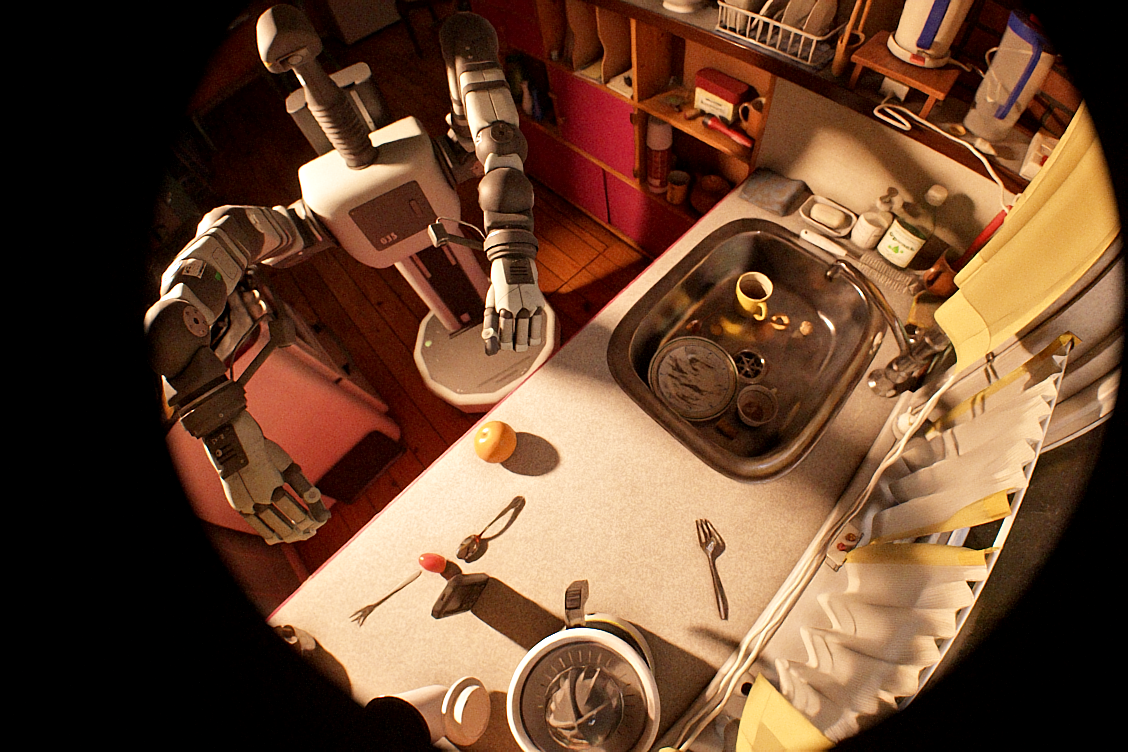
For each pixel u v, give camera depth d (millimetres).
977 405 562
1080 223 288
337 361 1406
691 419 883
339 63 3164
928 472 550
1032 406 391
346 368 1393
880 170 883
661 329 978
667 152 1402
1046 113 765
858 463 708
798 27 870
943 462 514
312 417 1137
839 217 965
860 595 487
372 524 671
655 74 1266
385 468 1489
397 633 582
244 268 442
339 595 608
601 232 2071
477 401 1383
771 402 877
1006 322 378
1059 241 311
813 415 755
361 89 792
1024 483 337
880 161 869
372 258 880
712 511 678
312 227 759
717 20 995
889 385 749
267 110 2866
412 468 1494
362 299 1899
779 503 680
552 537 662
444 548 653
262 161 2517
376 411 1442
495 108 543
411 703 423
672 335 1008
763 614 582
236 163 2534
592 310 1835
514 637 585
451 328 1486
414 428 1575
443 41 592
